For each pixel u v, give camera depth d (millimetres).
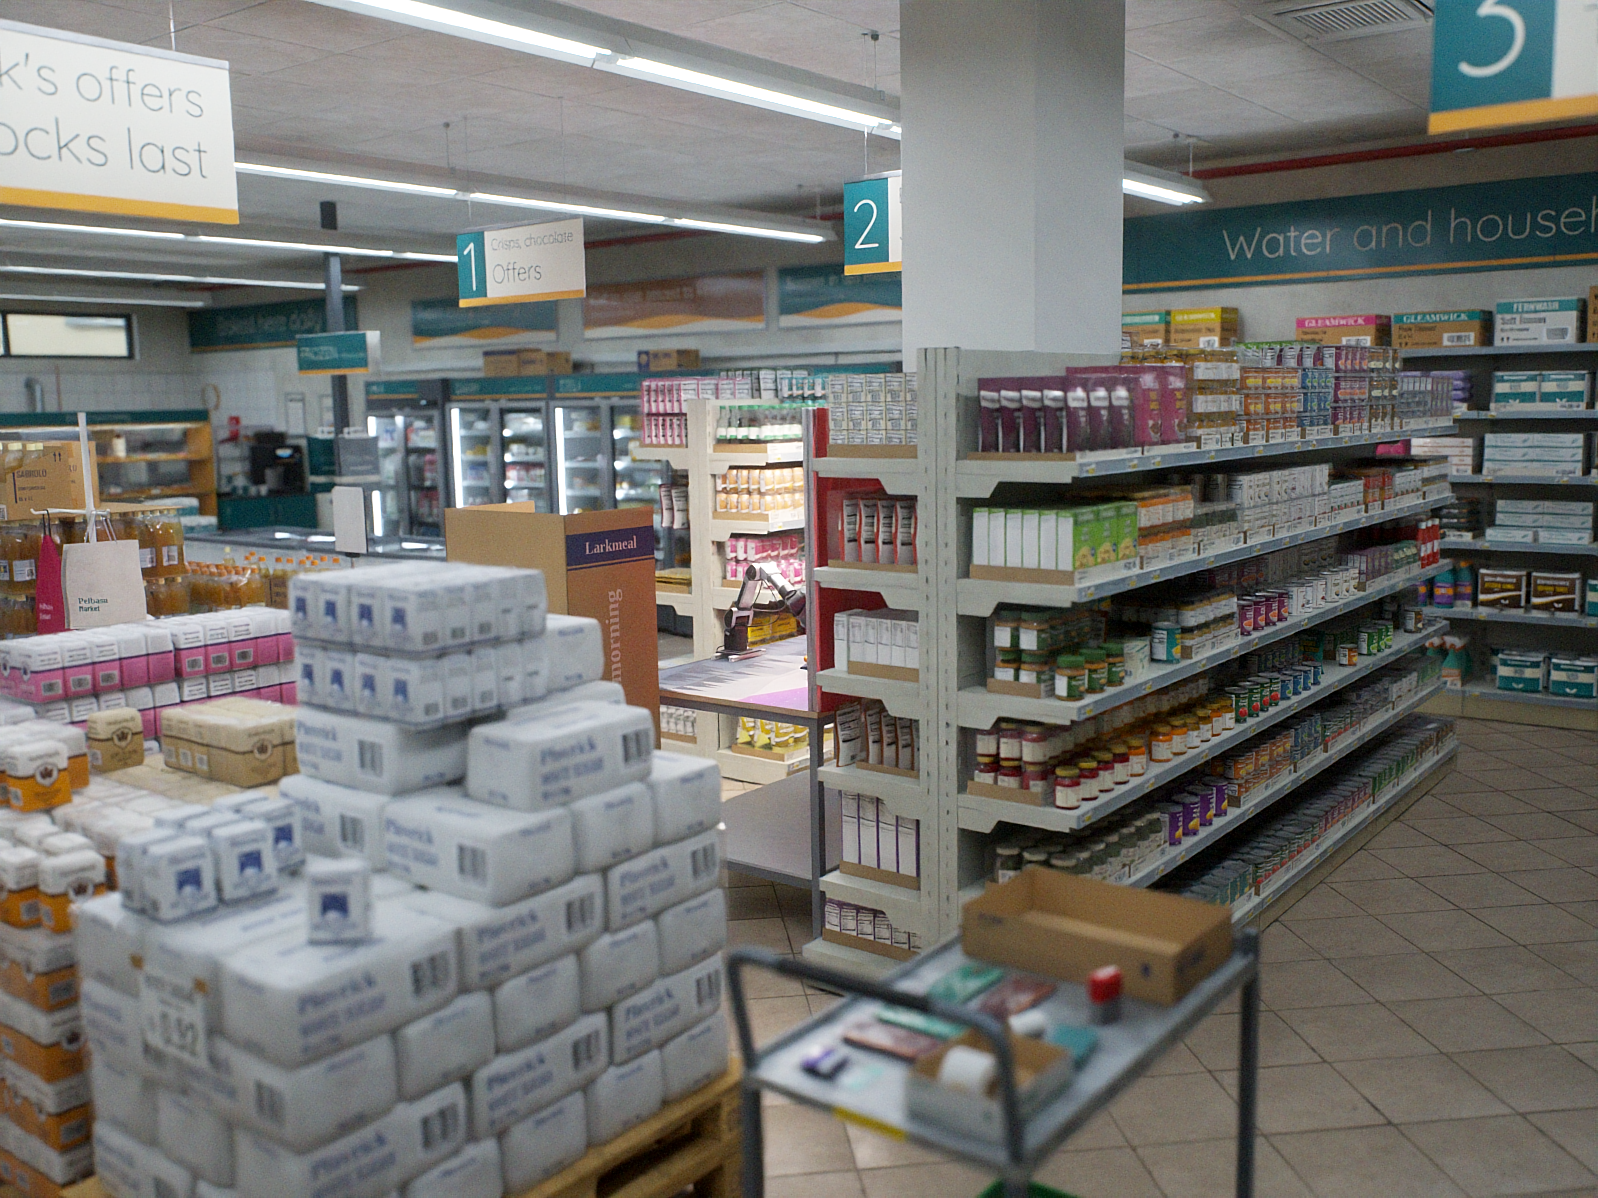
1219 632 4481
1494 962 4465
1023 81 4161
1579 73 2604
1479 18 2693
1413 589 6691
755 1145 2136
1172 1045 2219
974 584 3825
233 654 4086
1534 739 7266
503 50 5673
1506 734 7380
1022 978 2410
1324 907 4965
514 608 2985
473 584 2892
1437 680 6670
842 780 4183
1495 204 7792
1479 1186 3216
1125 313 8784
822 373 9823
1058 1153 3391
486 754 2799
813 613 4545
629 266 11804
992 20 4198
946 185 4360
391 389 12663
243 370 15467
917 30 4356
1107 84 4492
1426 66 6261
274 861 2725
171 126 3638
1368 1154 3360
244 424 15587
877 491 4152
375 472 9999
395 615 2813
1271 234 8551
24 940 2878
